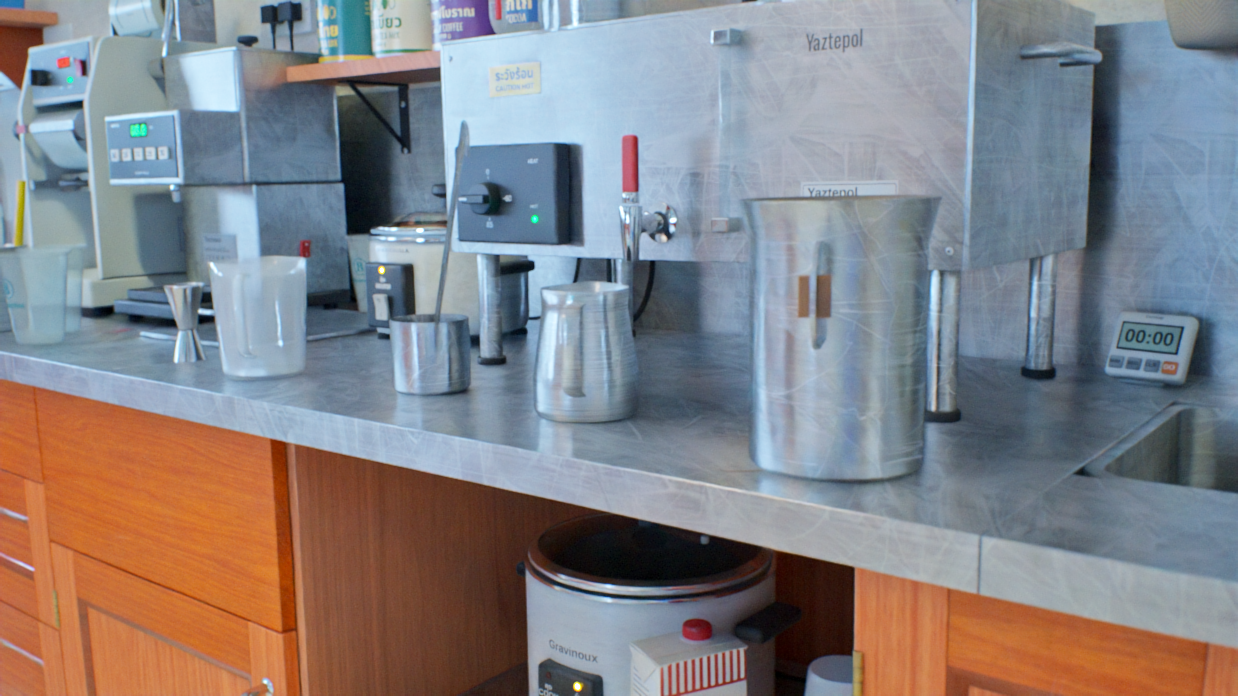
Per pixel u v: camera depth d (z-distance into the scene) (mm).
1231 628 554
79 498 1382
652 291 1491
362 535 1197
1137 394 1008
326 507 1157
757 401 770
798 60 931
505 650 1390
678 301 1467
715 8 974
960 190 860
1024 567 618
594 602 1079
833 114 918
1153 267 1104
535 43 1106
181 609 1261
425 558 1271
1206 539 614
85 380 1269
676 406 994
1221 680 588
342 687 1194
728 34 946
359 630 1205
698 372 1163
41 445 1430
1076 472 766
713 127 991
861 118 903
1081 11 1026
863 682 725
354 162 1839
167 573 1270
